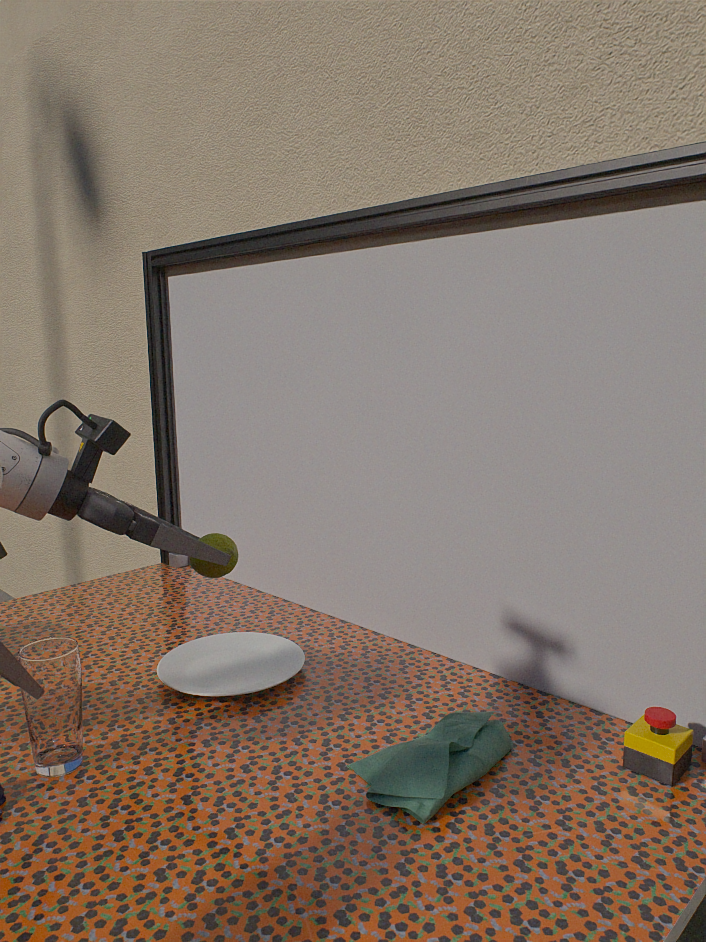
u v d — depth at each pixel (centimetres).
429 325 125.2
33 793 92.6
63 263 242.5
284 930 70.3
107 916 72.2
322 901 74.0
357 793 92.1
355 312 137.0
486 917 71.7
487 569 123.5
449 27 125.7
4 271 279.1
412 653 134.4
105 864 79.6
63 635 144.5
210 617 153.6
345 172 147.4
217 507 178.3
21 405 284.9
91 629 147.6
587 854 80.5
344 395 142.1
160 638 142.6
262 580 169.3
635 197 97.8
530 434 114.1
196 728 108.4
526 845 82.1
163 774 96.6
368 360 136.3
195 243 163.2
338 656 133.5
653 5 101.8
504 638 123.0
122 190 209.6
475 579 125.6
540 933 69.6
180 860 80.2
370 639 141.2
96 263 226.4
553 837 83.4
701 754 98.1
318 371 146.3
